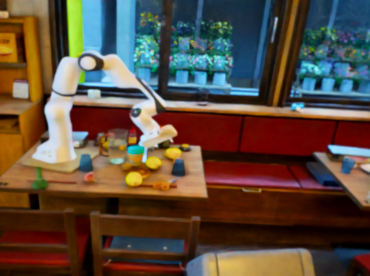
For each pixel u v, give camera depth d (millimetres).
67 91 1825
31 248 1464
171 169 1983
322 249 2421
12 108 2291
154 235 1404
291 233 2580
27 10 2406
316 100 2738
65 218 1378
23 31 2442
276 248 2403
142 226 1381
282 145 2753
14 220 1380
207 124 2681
